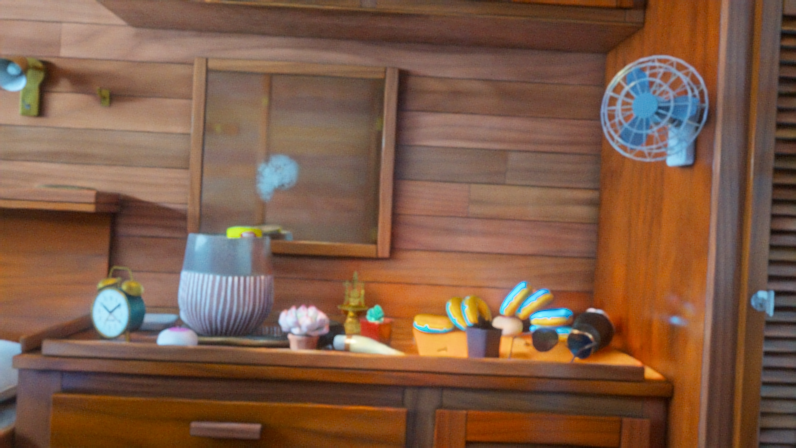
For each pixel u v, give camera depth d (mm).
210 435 1189
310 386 1243
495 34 1590
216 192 1693
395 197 1714
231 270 1424
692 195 1197
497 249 1721
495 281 1722
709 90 1153
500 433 1230
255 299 1450
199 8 1496
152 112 1699
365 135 1699
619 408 1255
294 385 1242
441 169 1716
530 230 1722
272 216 1697
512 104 1718
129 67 1696
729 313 1112
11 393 1409
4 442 1205
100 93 1653
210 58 1679
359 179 1700
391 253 1715
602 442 1235
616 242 1576
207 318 1424
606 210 1659
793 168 1092
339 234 1701
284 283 1711
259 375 1218
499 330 1352
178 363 1215
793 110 1103
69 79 1694
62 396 1213
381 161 1701
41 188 1543
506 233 1721
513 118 1718
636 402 1256
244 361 1217
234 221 1695
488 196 1719
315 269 1712
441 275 1719
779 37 1088
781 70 1094
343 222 1701
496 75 1716
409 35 1636
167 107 1699
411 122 1713
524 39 1621
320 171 1698
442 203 1717
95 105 1696
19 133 1693
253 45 1703
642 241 1418
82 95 1695
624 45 1587
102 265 1680
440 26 1545
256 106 1693
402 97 1712
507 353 1424
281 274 1710
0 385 1357
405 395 1246
